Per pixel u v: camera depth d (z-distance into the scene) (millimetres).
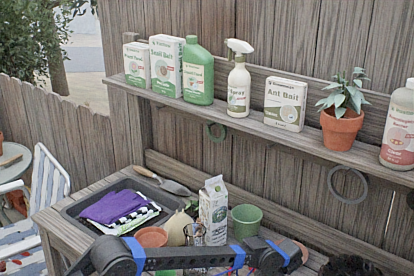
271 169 1574
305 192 1506
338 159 1143
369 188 1239
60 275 1763
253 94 1428
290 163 1508
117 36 1887
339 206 1434
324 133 1171
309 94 1291
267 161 1573
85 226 1654
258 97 1419
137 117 1860
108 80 1704
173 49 1446
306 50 1318
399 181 1053
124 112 2048
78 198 1749
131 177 1883
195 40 1402
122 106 2042
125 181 1877
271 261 1016
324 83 1246
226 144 1677
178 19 1616
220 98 1614
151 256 829
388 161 1073
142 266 801
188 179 1804
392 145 1051
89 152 2393
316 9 1252
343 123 1111
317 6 1247
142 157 1940
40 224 1607
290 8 1305
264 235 1534
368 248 1342
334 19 1226
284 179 1550
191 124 1769
